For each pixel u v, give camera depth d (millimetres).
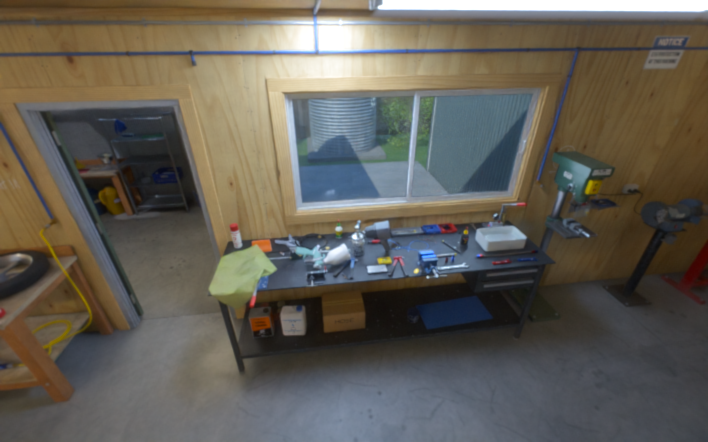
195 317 3213
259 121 2311
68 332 2701
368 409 2404
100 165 4968
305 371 2683
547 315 3156
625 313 3234
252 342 2676
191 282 3679
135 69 2051
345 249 2379
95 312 2880
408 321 2869
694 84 2626
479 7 1022
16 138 2138
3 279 2289
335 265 2448
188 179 5312
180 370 2696
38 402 2462
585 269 3552
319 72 2205
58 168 2301
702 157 3005
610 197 3094
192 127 2252
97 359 2793
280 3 1717
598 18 2275
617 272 3649
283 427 2295
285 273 2367
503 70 2365
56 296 2808
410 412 2384
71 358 2803
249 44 2068
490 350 2856
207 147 2352
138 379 2626
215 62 2092
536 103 2566
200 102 2197
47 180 2298
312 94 2336
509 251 2600
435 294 3171
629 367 2702
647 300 3380
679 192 3180
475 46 2257
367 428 2287
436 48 2229
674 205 2907
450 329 2787
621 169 2948
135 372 2682
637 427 2285
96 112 4686
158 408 2418
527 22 2208
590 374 2647
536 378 2618
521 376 2634
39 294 2262
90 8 1857
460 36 2212
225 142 2352
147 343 2939
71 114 4653
